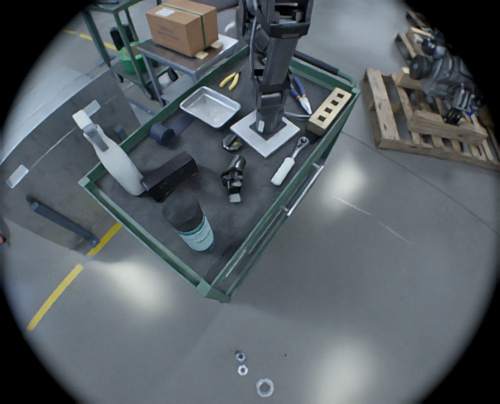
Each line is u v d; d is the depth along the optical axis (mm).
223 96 758
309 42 2421
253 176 663
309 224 1517
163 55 1333
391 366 1161
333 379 1144
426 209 1571
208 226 482
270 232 971
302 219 1532
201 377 1148
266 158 690
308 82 839
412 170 1711
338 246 1457
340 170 1698
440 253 1434
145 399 1089
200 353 1199
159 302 1307
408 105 1835
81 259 1400
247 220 606
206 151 699
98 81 1022
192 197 392
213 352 1203
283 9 392
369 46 2443
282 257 1425
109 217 1525
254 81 542
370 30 2624
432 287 1341
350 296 1329
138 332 1235
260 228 611
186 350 1204
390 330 1244
